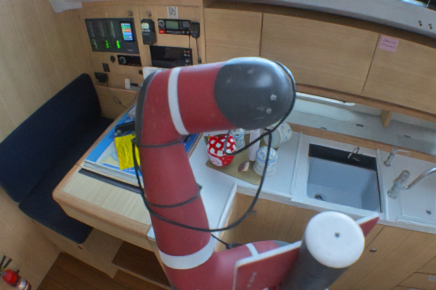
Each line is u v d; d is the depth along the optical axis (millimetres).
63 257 1667
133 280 1580
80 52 1563
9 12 993
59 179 1408
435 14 647
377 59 981
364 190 1150
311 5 866
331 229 321
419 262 989
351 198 1181
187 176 434
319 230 322
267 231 1172
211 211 946
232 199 987
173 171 409
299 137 1205
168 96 361
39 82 1309
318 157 1160
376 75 1027
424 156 1075
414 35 956
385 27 993
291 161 1119
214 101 351
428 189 967
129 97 1666
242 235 1267
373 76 1035
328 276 316
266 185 1028
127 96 1666
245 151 1164
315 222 332
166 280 1460
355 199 1175
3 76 1071
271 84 334
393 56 945
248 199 1054
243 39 1137
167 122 372
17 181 1193
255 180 1044
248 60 353
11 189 1163
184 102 357
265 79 334
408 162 1090
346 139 1181
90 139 1664
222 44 1186
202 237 456
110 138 1257
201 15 1106
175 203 417
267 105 341
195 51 1389
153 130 376
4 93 1100
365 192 1139
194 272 459
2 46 1018
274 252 354
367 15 786
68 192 1034
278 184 1030
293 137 1231
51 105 1370
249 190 1012
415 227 849
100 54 1605
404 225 862
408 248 947
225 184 1036
